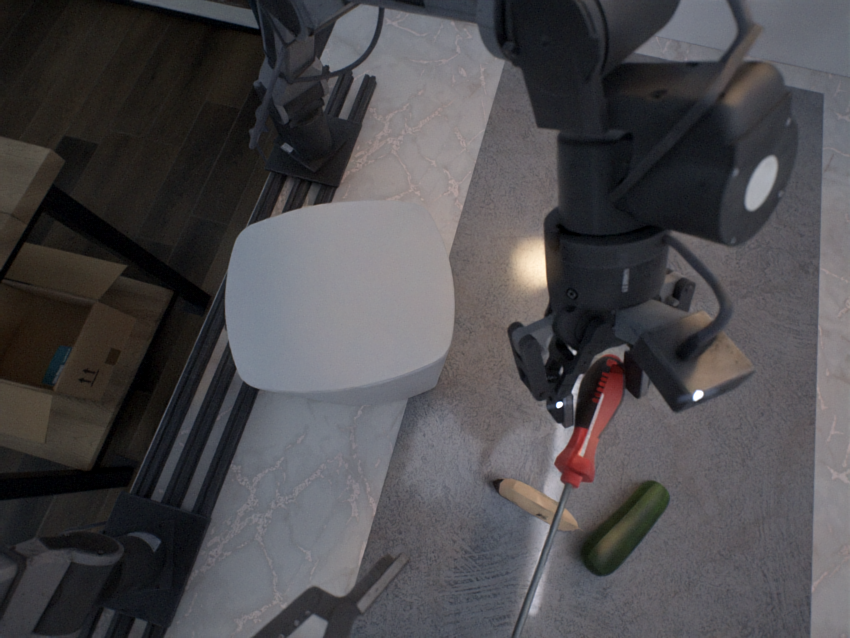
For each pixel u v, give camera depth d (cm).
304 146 70.9
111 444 149.4
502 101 81.5
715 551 60.5
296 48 50.5
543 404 65.9
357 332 40.3
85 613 45.2
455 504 61.9
